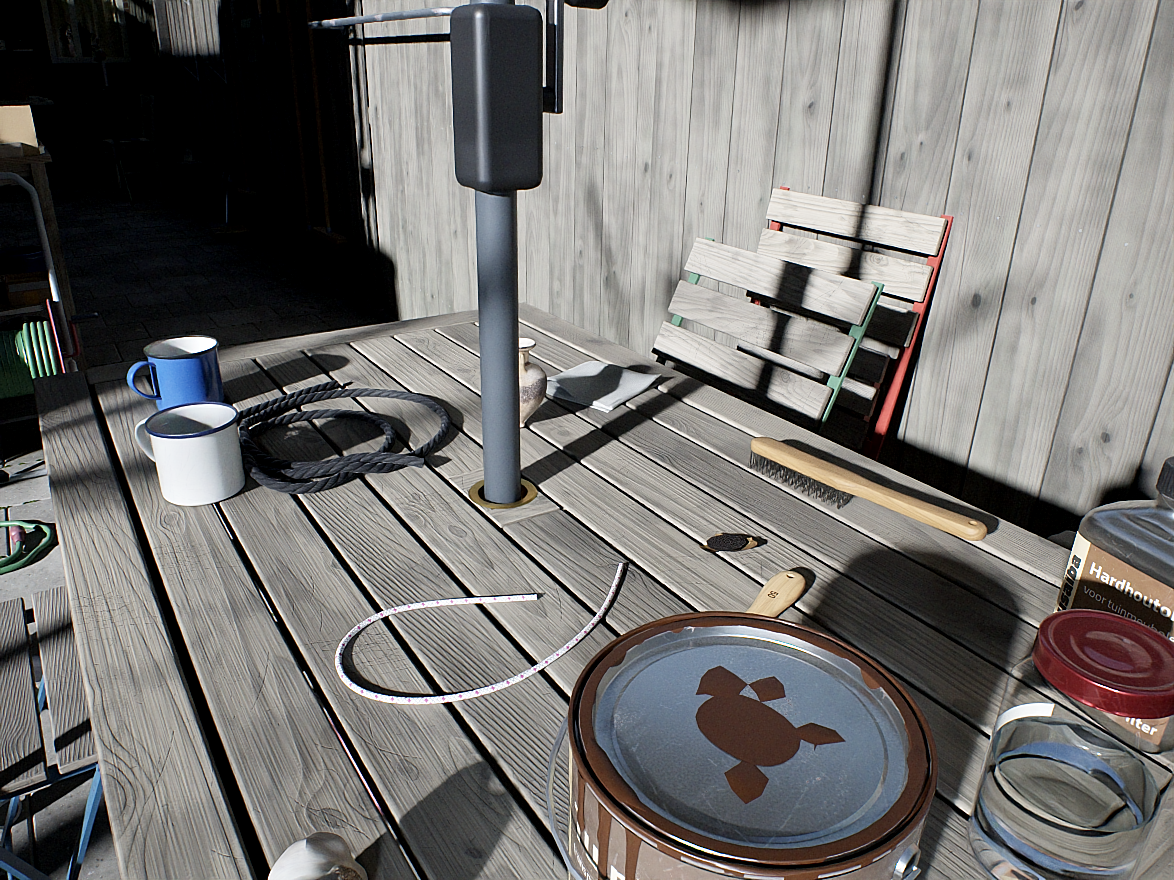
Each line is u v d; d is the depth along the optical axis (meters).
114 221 6.476
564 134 2.459
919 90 1.496
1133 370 1.293
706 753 0.349
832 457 0.971
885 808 0.324
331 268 4.582
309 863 0.408
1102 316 1.316
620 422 1.055
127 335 3.791
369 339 1.349
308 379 1.176
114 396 1.106
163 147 8.486
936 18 1.438
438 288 3.442
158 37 7.050
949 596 0.718
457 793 0.515
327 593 0.706
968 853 0.478
